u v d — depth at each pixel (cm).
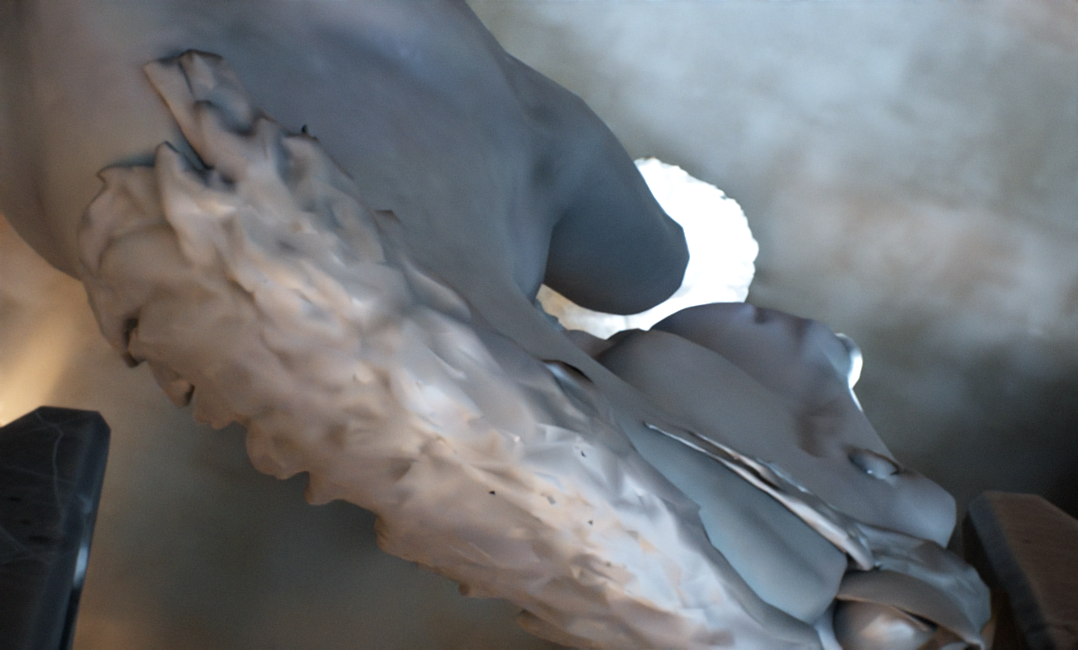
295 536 26.0
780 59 25.2
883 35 25.2
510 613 26.0
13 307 25.8
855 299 25.5
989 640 16.6
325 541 26.0
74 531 15.4
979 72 25.2
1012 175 25.3
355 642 26.2
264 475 26.0
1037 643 15.5
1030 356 25.5
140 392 25.9
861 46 25.2
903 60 25.2
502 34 25.3
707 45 25.2
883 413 25.6
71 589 16.1
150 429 26.0
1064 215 25.3
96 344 25.9
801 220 25.4
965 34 25.1
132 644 26.2
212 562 26.1
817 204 25.4
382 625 26.1
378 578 26.1
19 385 25.9
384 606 26.1
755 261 25.5
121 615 26.2
